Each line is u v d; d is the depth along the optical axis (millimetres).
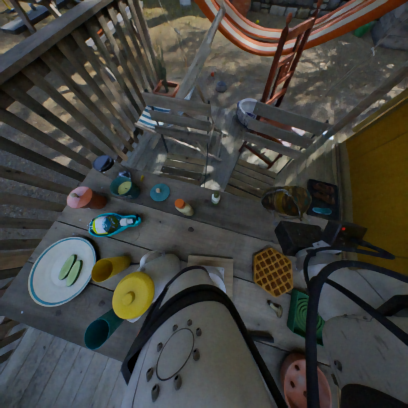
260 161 1527
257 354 86
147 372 54
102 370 905
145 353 69
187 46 2328
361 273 165
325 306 163
